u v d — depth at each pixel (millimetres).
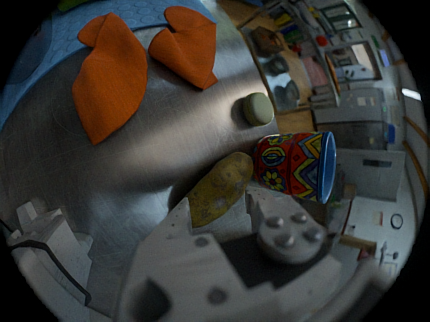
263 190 98
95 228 87
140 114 106
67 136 72
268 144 154
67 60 52
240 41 157
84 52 62
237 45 154
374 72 1746
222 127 150
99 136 83
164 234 52
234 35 151
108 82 79
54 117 60
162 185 121
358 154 1138
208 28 117
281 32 1804
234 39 151
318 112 2094
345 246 880
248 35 1030
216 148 148
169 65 104
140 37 91
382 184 792
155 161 117
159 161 119
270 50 1136
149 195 116
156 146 116
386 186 714
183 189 132
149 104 109
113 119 84
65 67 54
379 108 831
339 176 1313
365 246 590
